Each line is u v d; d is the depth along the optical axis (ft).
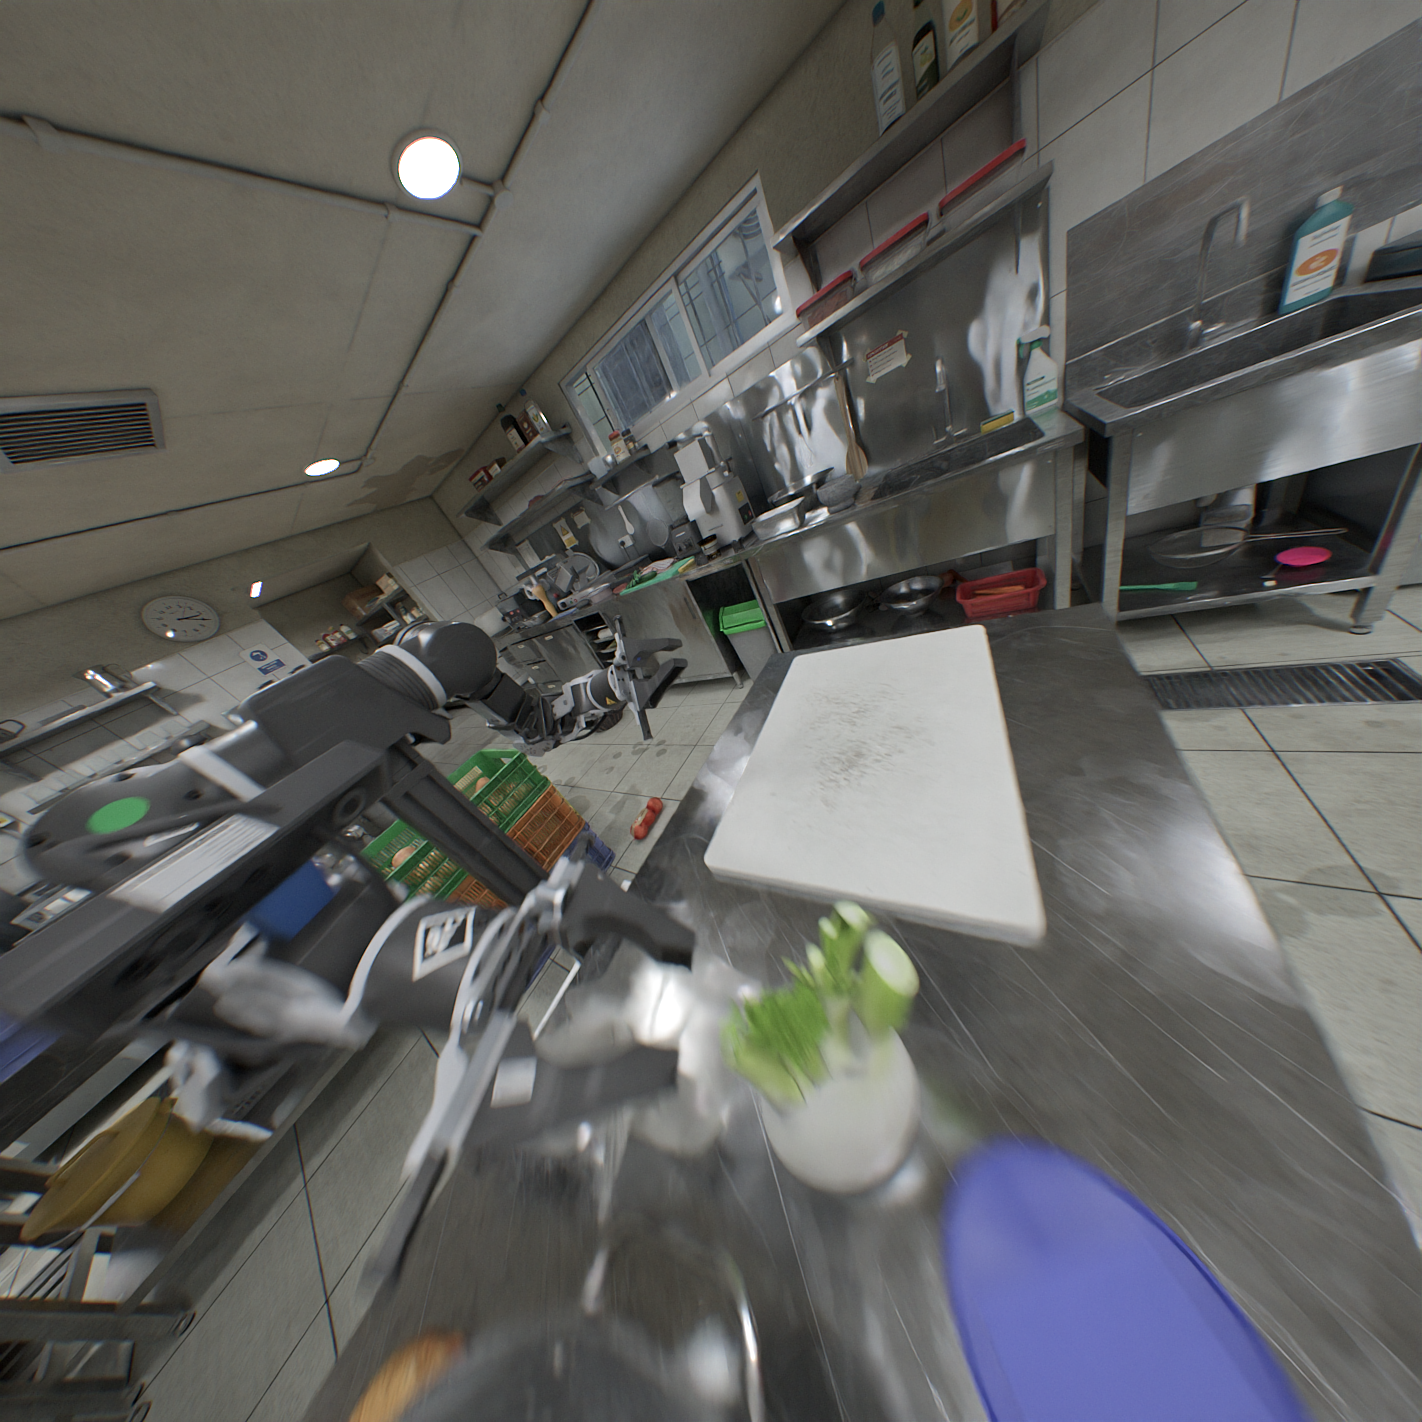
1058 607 4.692
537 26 2.982
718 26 3.636
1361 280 3.742
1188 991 0.737
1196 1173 0.594
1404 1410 0.435
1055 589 4.608
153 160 2.579
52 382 3.600
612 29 3.241
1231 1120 0.616
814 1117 0.648
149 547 6.952
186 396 4.455
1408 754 2.904
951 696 1.563
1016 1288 0.381
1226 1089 0.639
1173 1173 0.601
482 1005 0.557
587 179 4.455
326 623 17.718
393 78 2.846
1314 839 2.760
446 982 0.573
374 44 2.641
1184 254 4.065
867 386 5.835
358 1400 0.777
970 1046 0.802
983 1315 0.378
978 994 0.860
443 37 2.779
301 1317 3.073
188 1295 3.551
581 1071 0.524
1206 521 4.809
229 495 6.703
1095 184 4.047
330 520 9.986
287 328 4.297
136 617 7.826
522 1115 0.484
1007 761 1.228
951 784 1.248
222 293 3.624
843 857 1.208
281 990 0.563
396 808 1.553
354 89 2.797
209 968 0.559
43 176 2.453
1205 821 0.931
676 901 1.404
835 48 4.237
